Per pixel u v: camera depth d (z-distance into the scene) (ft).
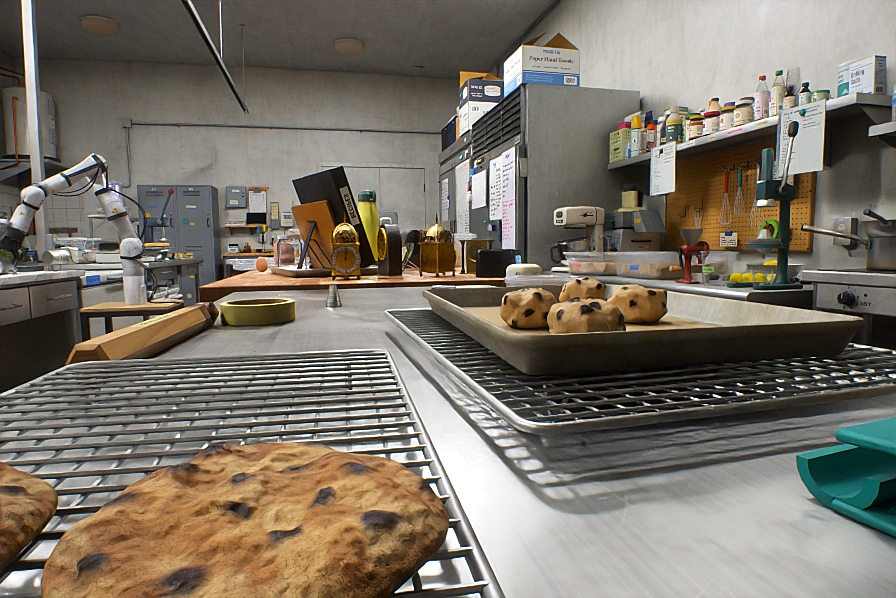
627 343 0.927
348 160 23.658
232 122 22.412
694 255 7.780
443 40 19.877
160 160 21.910
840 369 0.971
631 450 0.773
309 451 0.512
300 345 1.653
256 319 2.099
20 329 8.782
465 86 16.067
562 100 11.928
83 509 0.472
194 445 0.810
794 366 0.998
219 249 22.518
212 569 0.319
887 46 6.942
